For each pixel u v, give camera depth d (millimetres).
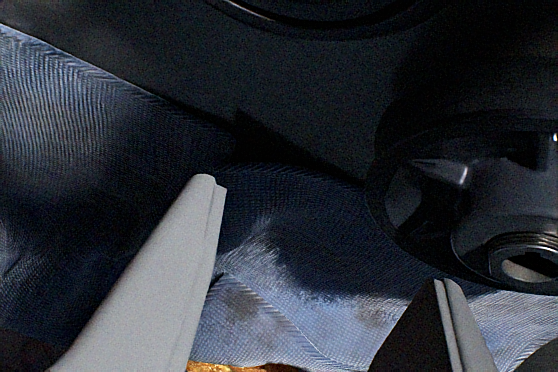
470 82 275
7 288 464
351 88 322
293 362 479
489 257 293
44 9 324
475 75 273
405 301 469
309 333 480
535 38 275
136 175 415
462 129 266
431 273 433
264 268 476
